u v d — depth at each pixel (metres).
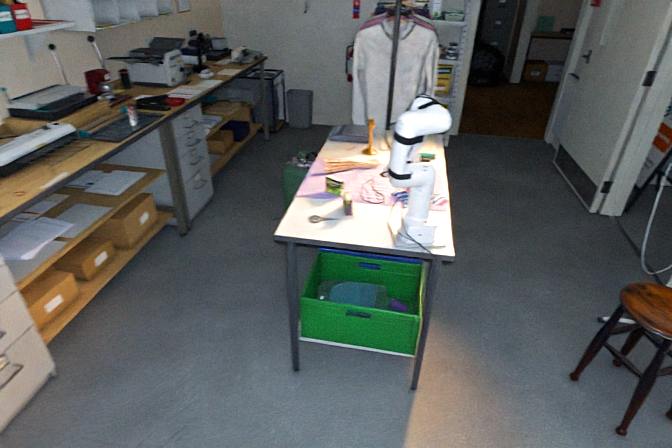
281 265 2.739
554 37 6.837
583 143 3.607
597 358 2.145
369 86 2.547
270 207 3.370
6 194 1.698
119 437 1.744
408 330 1.805
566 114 4.141
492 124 5.205
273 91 4.502
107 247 2.399
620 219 3.323
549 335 2.271
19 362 1.758
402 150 1.349
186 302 2.429
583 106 3.669
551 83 7.047
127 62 2.991
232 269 2.694
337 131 2.476
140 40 3.328
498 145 4.612
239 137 4.013
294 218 1.702
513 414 1.870
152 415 1.830
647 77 2.831
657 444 1.766
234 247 2.898
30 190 1.730
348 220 1.697
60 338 2.184
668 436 1.797
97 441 1.728
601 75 3.400
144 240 2.618
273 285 2.571
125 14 2.819
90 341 2.171
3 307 1.656
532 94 6.432
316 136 4.731
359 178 2.022
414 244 1.547
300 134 4.774
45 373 1.901
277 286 2.564
